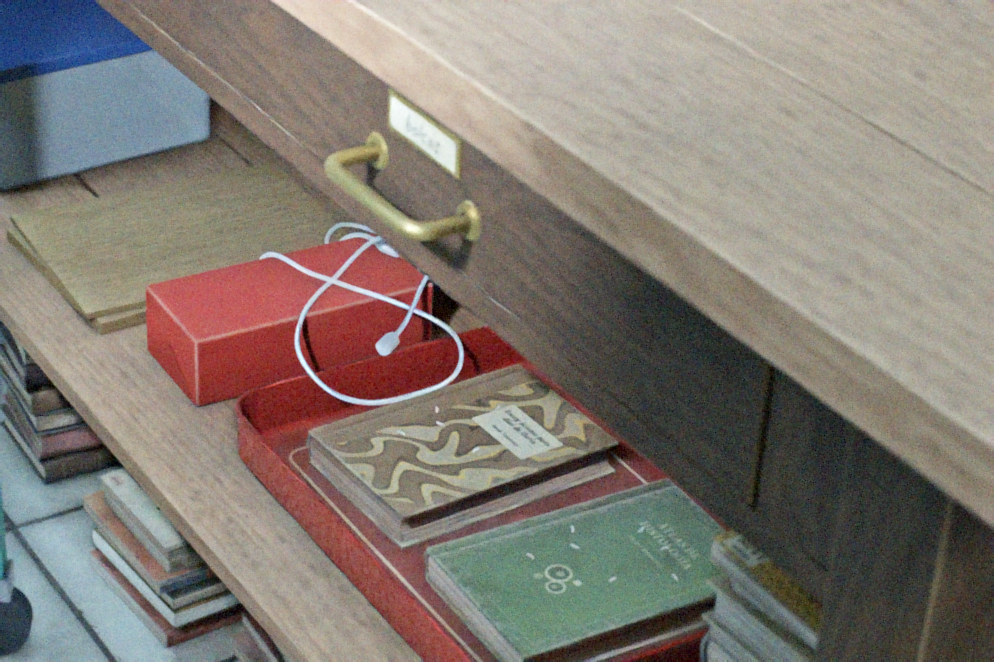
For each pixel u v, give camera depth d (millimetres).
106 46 2196
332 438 1791
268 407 1840
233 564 1696
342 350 1935
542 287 1185
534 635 1588
